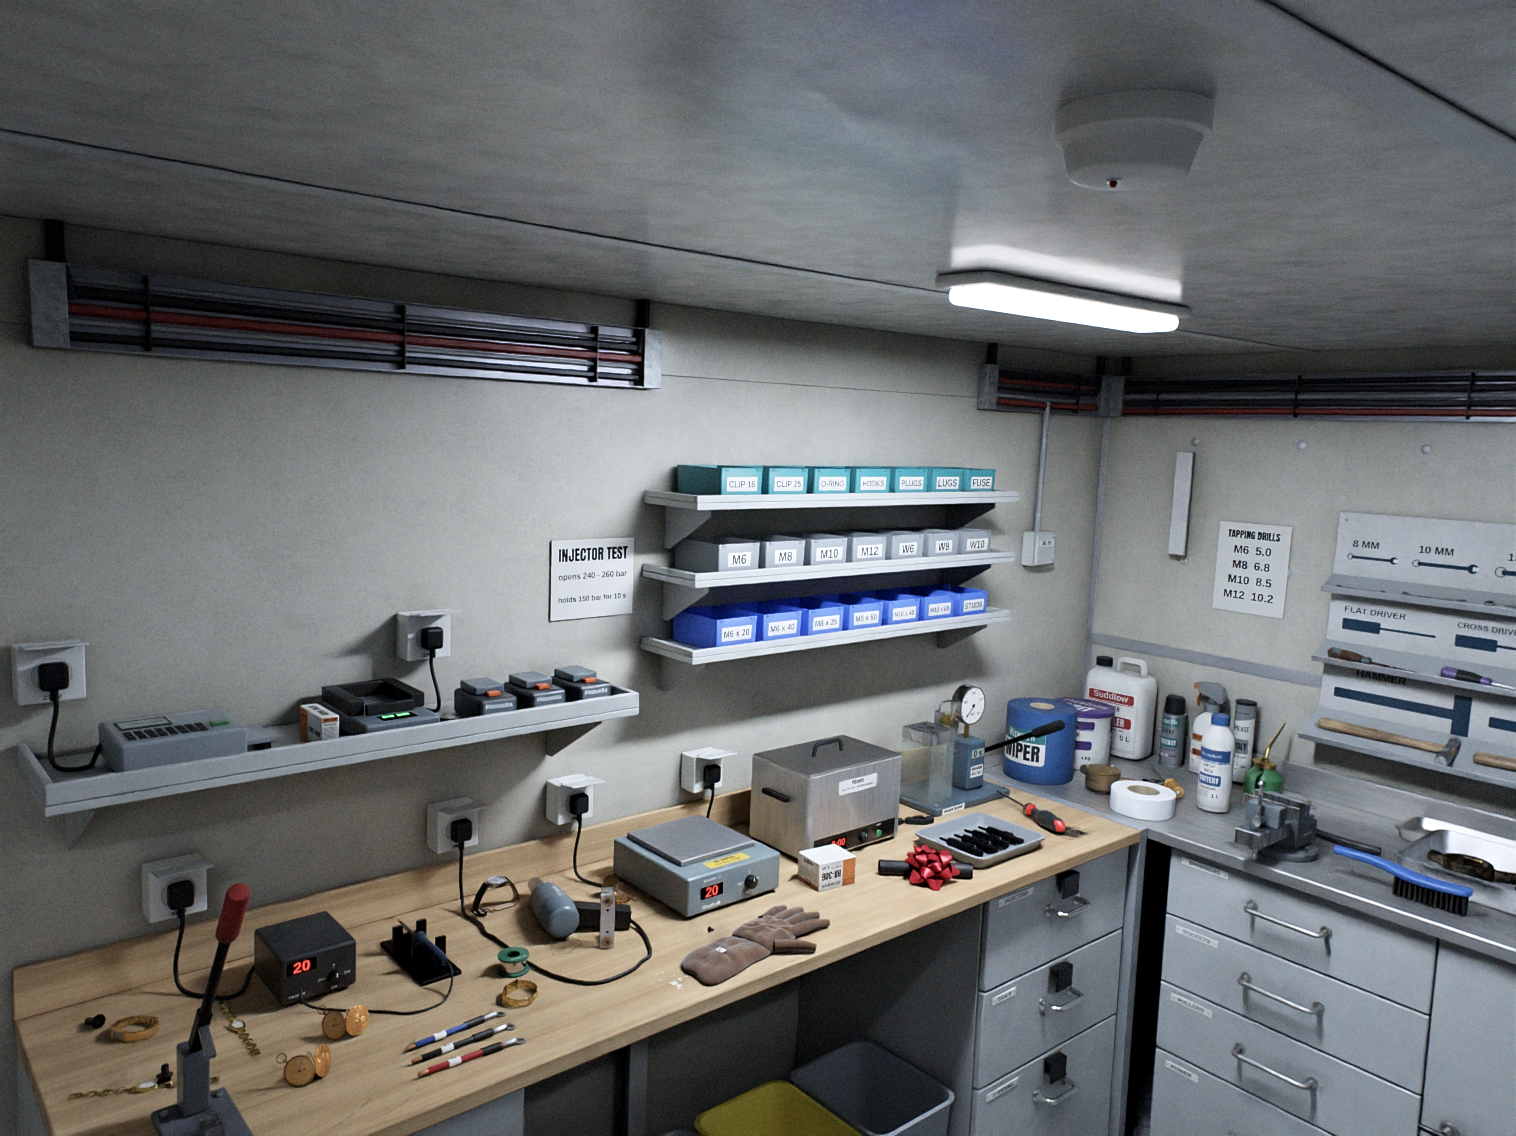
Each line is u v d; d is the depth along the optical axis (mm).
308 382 1892
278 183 1251
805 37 724
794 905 2209
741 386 2504
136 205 1465
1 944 1711
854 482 2546
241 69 851
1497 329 2334
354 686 1970
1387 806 2894
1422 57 733
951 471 2755
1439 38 699
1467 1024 2266
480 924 2064
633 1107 2496
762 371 2539
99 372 1696
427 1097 1556
